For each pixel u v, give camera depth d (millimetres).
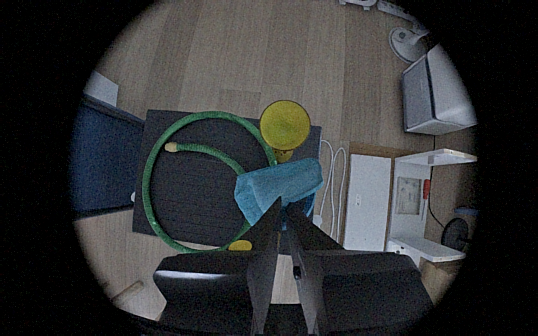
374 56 841
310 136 343
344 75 834
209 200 336
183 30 838
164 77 825
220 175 338
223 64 830
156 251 788
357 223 784
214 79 826
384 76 837
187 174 337
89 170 368
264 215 97
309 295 65
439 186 816
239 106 822
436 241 803
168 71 827
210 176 338
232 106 821
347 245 779
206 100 822
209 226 333
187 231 333
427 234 805
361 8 855
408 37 811
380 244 781
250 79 828
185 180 337
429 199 807
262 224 88
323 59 837
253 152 341
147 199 323
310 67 834
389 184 793
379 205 789
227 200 335
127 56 829
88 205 375
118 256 784
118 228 790
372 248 780
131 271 782
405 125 778
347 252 55
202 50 833
